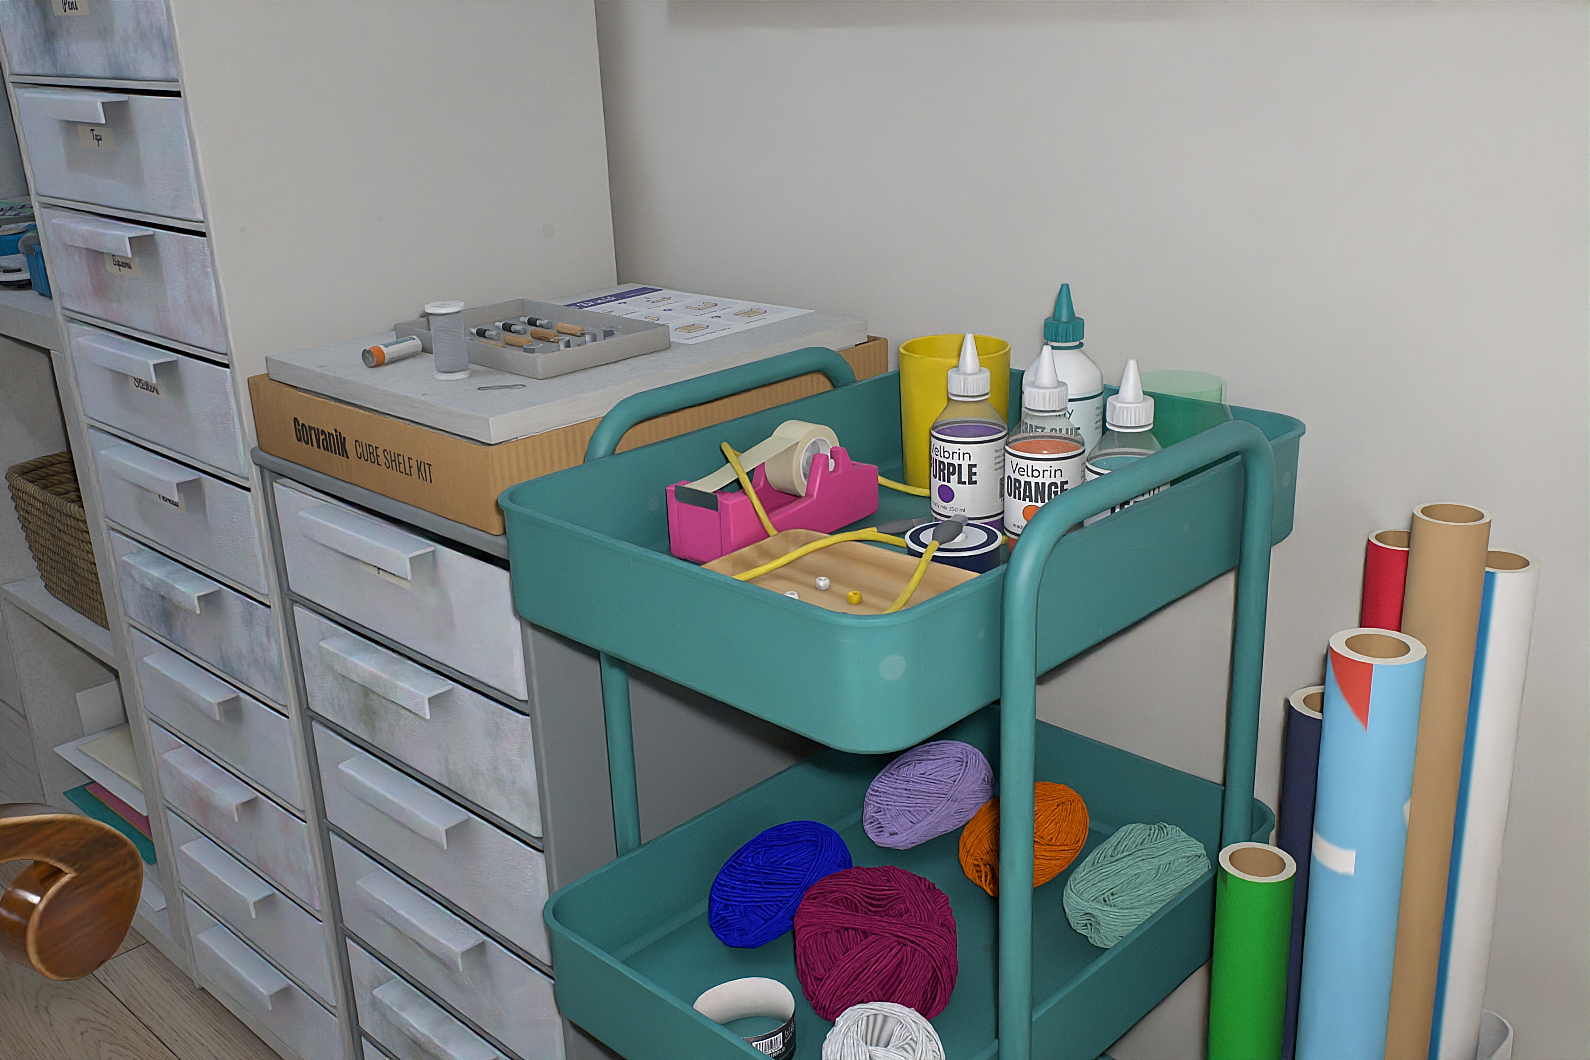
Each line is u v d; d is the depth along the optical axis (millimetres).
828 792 1190
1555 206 880
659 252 1446
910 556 910
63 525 1658
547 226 1397
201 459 1307
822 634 715
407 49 1261
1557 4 853
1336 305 987
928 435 1074
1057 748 1202
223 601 1357
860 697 716
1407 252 946
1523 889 1007
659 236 1440
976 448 963
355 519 1126
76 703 1935
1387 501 999
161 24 1139
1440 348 948
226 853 1527
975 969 1029
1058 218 1119
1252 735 957
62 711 1925
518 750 1060
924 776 1161
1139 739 1196
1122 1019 954
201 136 1155
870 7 1189
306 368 1143
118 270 1318
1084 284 1118
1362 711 764
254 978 1506
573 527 835
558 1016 1128
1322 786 797
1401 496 991
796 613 724
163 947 1762
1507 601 863
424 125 1286
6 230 1776
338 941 1381
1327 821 797
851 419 1115
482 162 1334
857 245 1265
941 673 735
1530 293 902
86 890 826
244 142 1179
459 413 1008
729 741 1173
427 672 1124
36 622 1879
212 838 1541
